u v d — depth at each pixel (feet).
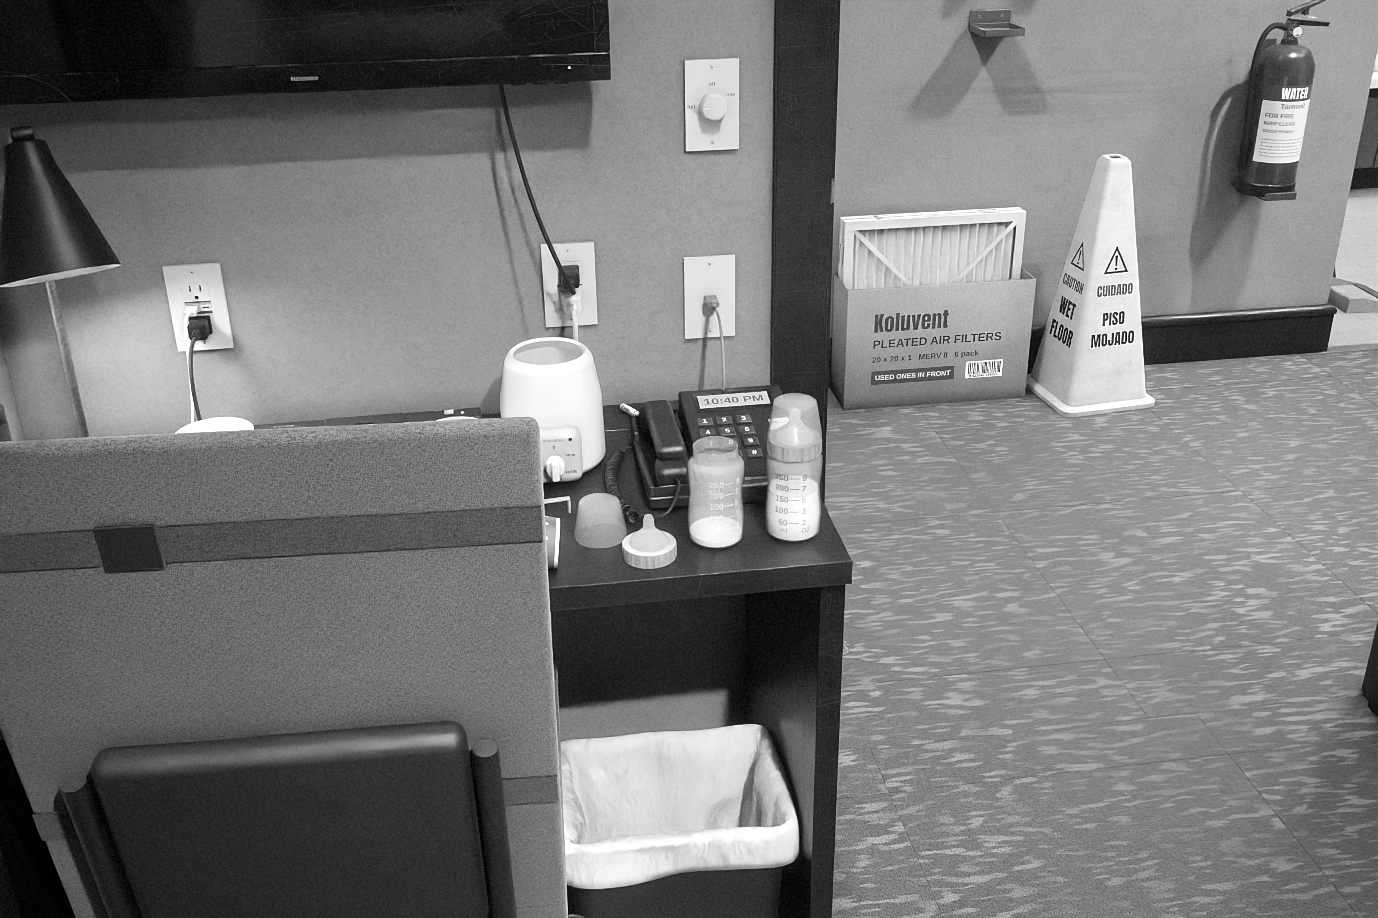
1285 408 12.200
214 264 5.776
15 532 3.365
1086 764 7.812
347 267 5.888
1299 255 12.953
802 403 6.434
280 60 5.266
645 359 6.281
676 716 7.166
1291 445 11.521
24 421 5.958
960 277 12.220
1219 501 10.642
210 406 6.059
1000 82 11.792
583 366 5.541
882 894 6.916
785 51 5.723
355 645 3.705
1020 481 10.987
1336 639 8.916
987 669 8.661
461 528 3.504
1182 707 8.282
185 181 5.632
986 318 12.104
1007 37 11.634
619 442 5.975
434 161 5.753
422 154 5.733
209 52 5.215
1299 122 11.787
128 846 3.879
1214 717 8.190
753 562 5.037
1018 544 10.079
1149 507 10.568
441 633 3.715
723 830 5.811
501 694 3.875
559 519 4.983
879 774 7.755
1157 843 7.224
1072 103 11.971
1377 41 12.160
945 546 10.065
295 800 3.853
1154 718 8.188
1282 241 12.862
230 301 5.873
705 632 6.970
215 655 3.670
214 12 5.157
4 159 5.488
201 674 3.703
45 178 5.018
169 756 3.749
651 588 4.956
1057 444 11.593
